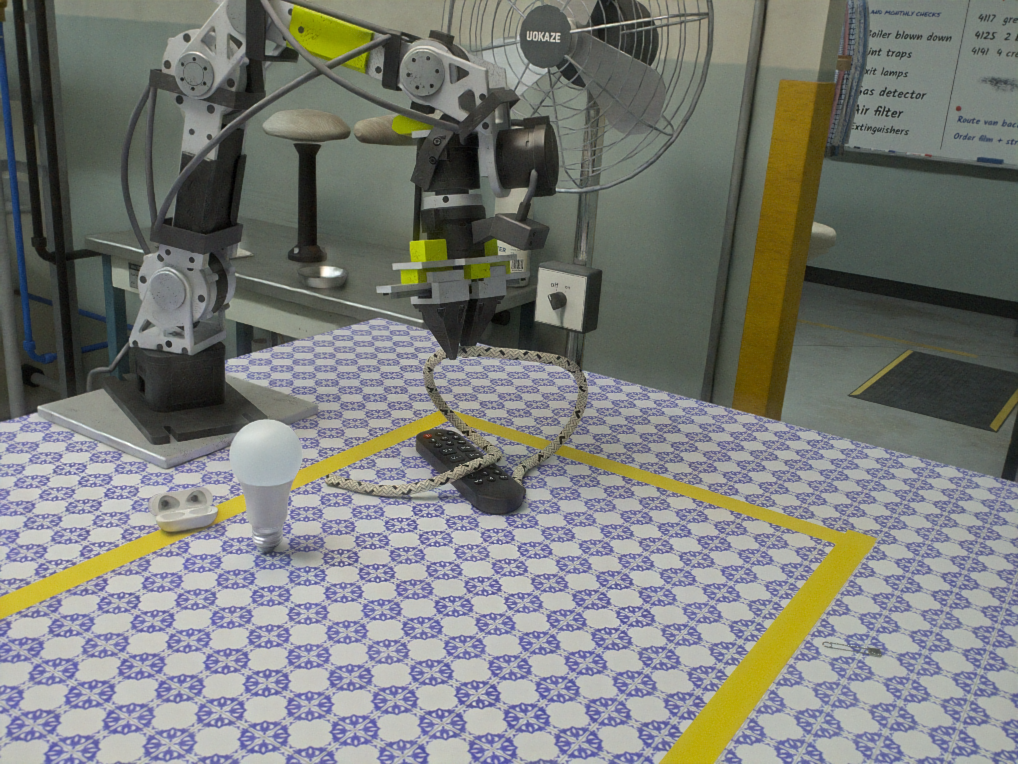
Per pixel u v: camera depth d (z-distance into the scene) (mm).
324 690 695
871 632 813
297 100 2348
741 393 1906
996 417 3787
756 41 1721
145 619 762
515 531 939
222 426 1077
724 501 1032
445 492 1009
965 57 5188
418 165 968
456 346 1010
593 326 1600
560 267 1578
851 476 1117
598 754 651
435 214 968
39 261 2943
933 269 5533
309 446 1097
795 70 1715
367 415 1197
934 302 5567
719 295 1867
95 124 2773
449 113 939
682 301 1933
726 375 1920
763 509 1020
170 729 646
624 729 676
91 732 639
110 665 705
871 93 5478
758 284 1836
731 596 852
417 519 949
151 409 1105
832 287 5822
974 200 5337
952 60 5224
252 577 830
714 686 729
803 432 1240
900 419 3714
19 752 617
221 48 972
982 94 5186
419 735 657
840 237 5767
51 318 3019
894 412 3785
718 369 1926
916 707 721
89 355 3053
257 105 907
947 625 831
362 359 1399
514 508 971
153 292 1070
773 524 989
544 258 2081
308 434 1129
